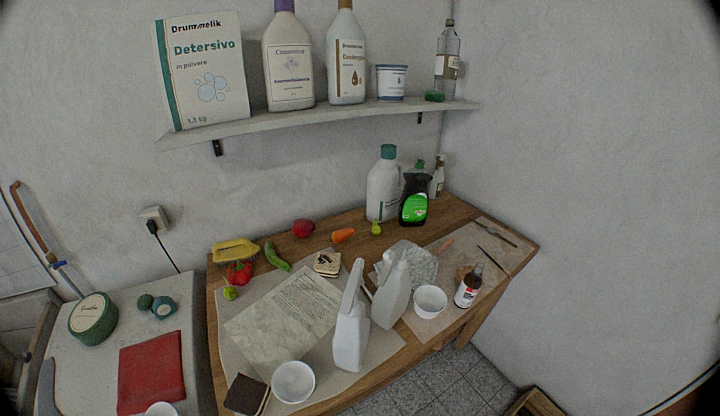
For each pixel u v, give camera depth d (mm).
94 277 520
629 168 410
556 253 670
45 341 290
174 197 598
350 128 805
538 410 702
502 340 944
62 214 405
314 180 826
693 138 219
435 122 1002
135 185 520
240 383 331
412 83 844
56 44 244
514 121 723
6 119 204
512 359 891
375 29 675
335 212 942
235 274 579
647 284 369
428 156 1078
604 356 476
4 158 228
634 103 355
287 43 456
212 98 429
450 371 1020
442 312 529
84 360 301
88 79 342
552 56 528
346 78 563
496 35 668
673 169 289
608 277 495
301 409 338
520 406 681
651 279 358
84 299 411
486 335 1042
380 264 667
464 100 815
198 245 701
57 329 332
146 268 625
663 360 259
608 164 467
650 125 329
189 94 401
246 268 604
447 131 1023
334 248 756
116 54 361
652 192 355
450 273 643
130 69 399
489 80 760
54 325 337
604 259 508
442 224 860
